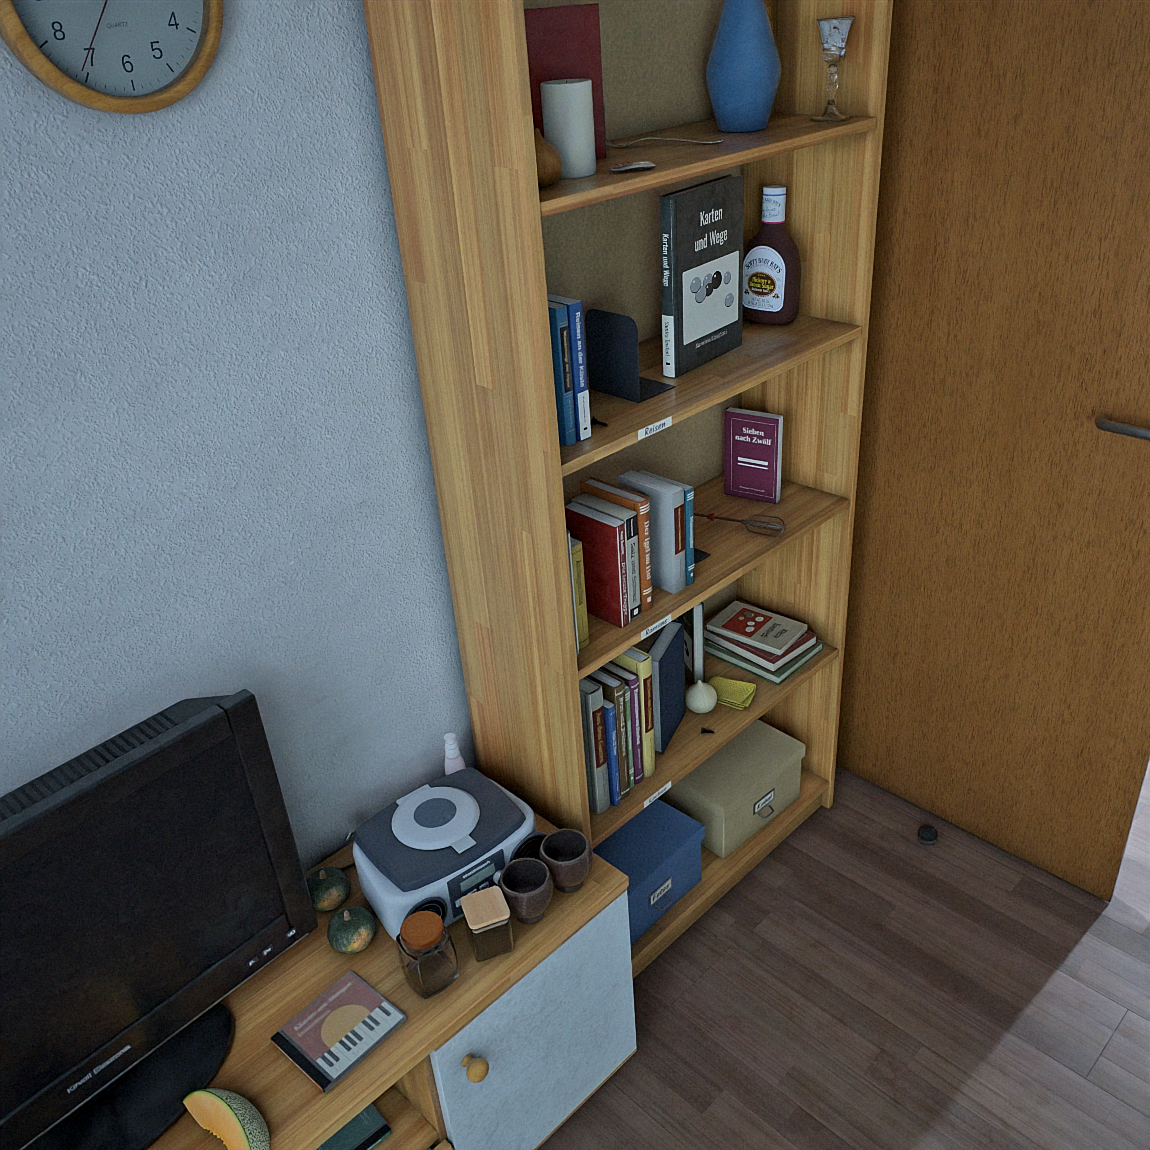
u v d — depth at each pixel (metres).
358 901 1.656
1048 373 1.813
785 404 2.077
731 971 2.088
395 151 1.387
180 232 1.259
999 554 2.023
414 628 1.740
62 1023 1.256
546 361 1.347
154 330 1.275
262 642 1.533
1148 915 2.139
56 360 1.205
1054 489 1.890
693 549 1.786
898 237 1.911
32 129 1.114
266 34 1.257
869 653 2.362
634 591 1.709
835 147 1.781
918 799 2.433
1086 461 1.827
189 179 1.247
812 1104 1.835
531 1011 1.593
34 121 1.113
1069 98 1.617
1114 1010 1.956
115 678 1.384
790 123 1.710
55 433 1.230
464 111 1.261
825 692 2.318
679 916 2.110
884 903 2.211
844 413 1.985
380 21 1.305
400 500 1.632
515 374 1.393
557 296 1.446
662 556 1.772
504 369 1.406
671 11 1.685
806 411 2.047
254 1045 1.441
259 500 1.454
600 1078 1.822
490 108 1.227
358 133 1.384
